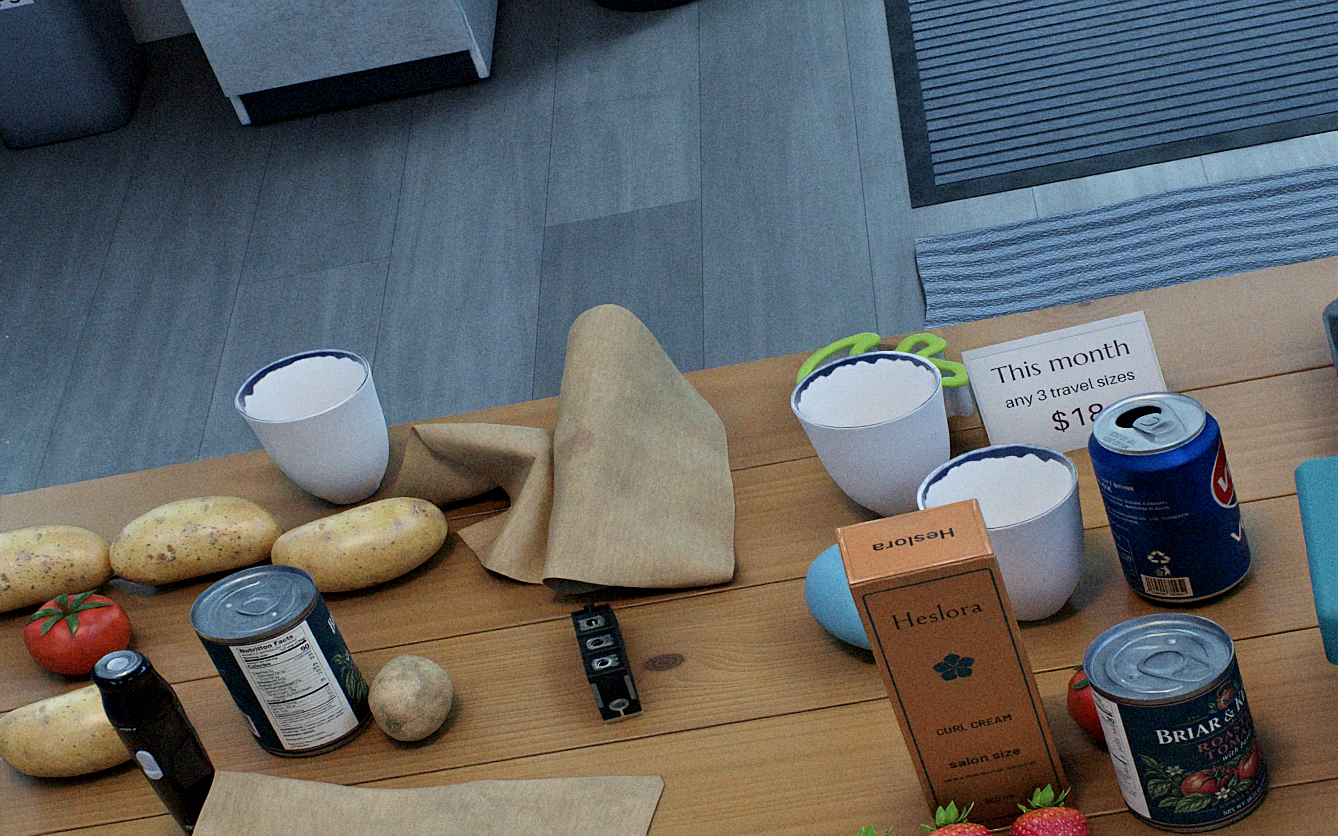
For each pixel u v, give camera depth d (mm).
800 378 1852
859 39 3903
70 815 1699
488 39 4080
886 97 3755
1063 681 1603
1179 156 3473
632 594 1754
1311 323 1829
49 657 1787
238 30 3960
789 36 3955
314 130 4039
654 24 4075
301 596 1662
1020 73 3717
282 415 1903
